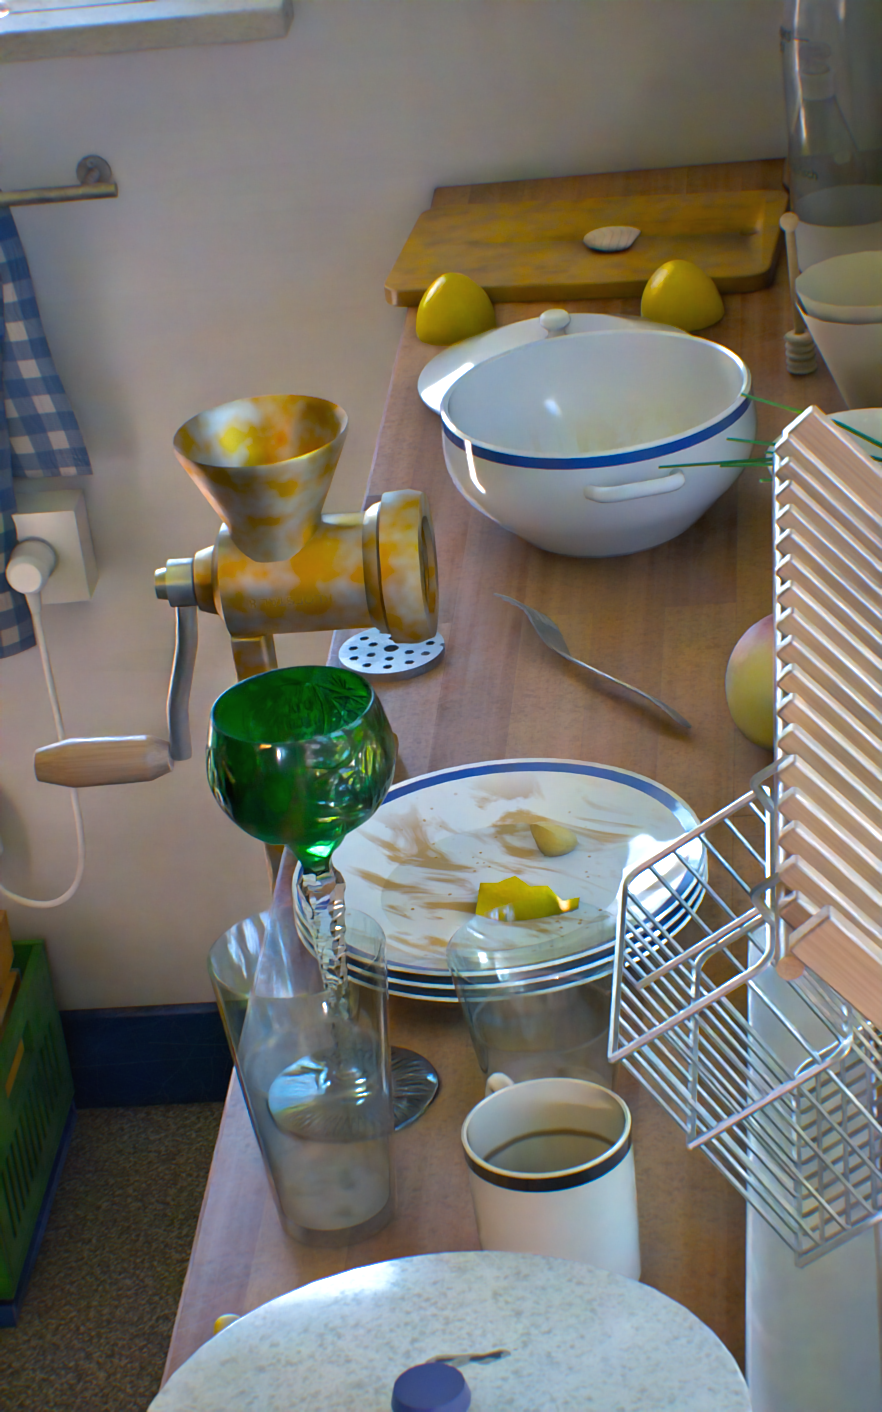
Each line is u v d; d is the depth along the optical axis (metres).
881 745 1.391
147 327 2.879
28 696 3.049
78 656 3.027
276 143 2.797
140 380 2.901
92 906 3.144
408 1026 1.747
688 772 1.936
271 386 2.895
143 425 2.920
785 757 1.333
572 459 2.111
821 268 2.315
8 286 2.832
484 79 2.759
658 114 2.761
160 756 1.970
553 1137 1.561
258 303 2.862
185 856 3.112
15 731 3.066
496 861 1.836
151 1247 3.035
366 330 2.865
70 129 2.804
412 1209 1.614
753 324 2.479
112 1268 3.015
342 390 2.892
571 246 2.613
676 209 2.655
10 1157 2.963
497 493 2.144
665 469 2.119
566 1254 1.507
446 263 2.612
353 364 2.880
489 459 2.138
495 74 2.756
